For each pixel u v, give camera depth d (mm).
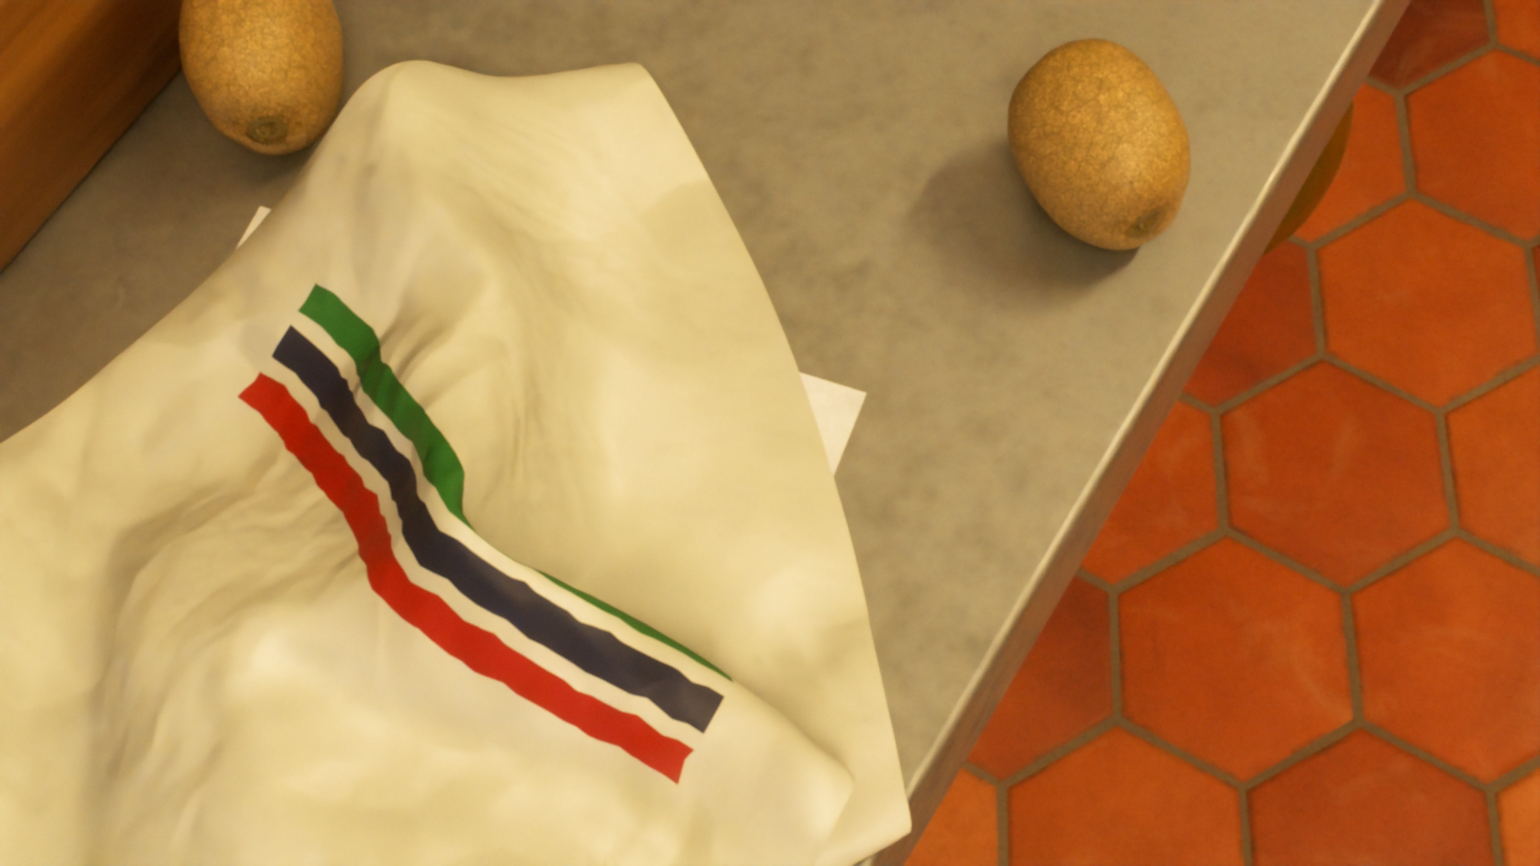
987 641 444
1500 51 1524
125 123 513
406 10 531
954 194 496
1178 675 1317
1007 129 504
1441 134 1494
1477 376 1403
